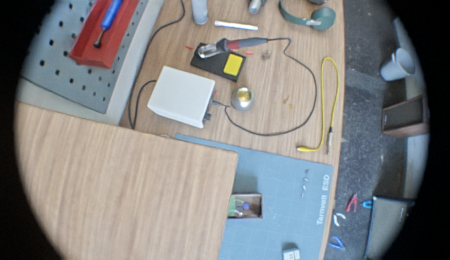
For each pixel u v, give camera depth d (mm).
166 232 132
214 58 583
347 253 1302
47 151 140
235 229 499
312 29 630
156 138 145
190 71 586
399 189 1401
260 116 564
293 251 475
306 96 580
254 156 539
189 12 628
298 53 609
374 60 1633
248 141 549
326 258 1295
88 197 135
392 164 1447
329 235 1330
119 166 140
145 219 134
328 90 587
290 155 544
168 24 611
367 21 1725
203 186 140
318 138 556
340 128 564
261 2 597
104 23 316
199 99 473
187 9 631
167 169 141
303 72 596
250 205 495
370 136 1488
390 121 1414
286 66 598
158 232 132
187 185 139
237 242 493
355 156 1452
